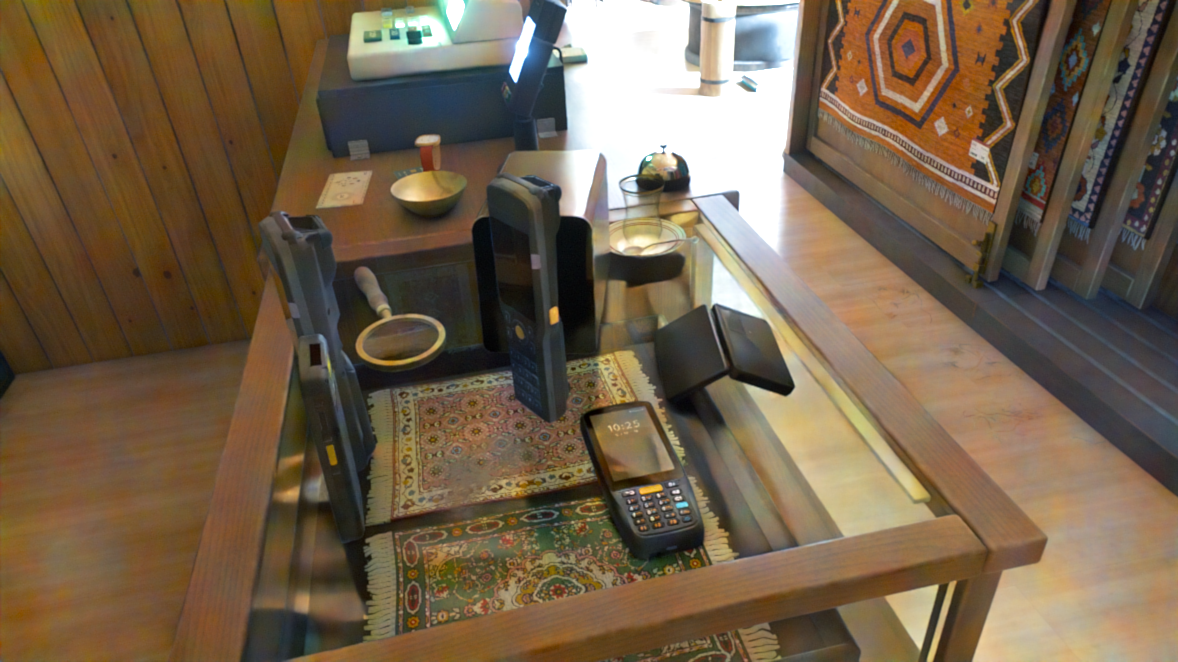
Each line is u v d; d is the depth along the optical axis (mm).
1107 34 1993
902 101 2708
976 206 2430
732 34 4344
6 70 2034
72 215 2250
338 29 2144
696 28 4976
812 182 3264
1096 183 2211
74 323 2419
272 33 2115
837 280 2699
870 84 2879
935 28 2482
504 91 1201
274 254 566
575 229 765
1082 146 2121
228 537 637
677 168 1160
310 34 2136
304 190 1247
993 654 1507
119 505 1960
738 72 4880
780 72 4647
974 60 2332
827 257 2840
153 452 2121
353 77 1331
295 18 2108
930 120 2579
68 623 1676
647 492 629
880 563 583
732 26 4318
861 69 2921
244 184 2305
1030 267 2367
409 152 1370
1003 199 2297
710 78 4442
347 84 1327
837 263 2799
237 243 2393
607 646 550
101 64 2078
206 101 2168
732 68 4884
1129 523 1757
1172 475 1814
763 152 3735
